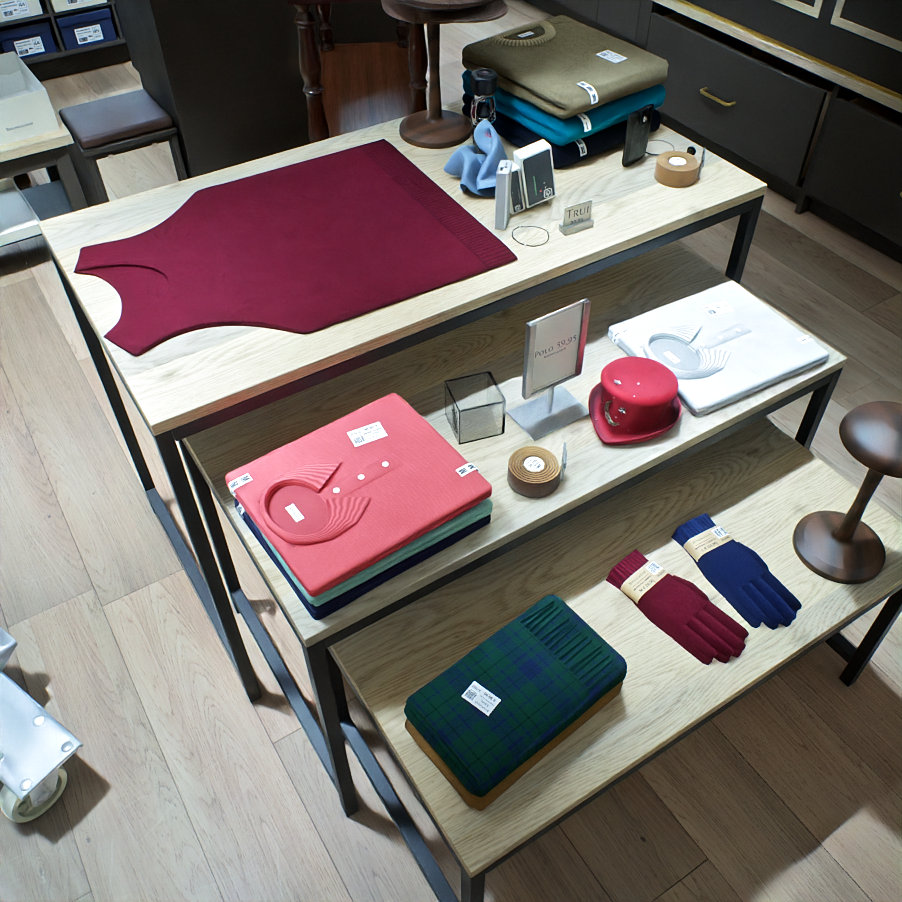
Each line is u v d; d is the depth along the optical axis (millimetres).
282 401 1491
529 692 1202
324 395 1501
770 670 1334
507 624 1295
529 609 1309
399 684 1315
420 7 1502
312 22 1745
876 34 2542
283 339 1324
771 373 1501
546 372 1389
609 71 1652
